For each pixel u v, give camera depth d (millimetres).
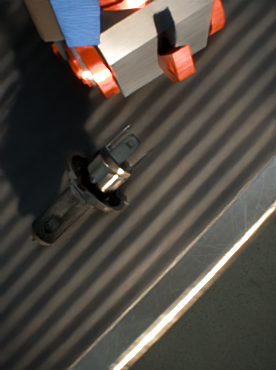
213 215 251
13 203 262
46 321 257
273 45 252
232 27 254
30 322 258
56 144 261
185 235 252
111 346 258
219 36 255
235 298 1046
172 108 256
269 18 253
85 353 255
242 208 254
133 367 1062
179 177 254
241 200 255
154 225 254
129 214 255
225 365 1041
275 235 1044
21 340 258
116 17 187
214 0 212
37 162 262
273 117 250
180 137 255
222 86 254
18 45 267
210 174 252
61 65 263
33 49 265
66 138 261
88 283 256
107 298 255
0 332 260
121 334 258
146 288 253
